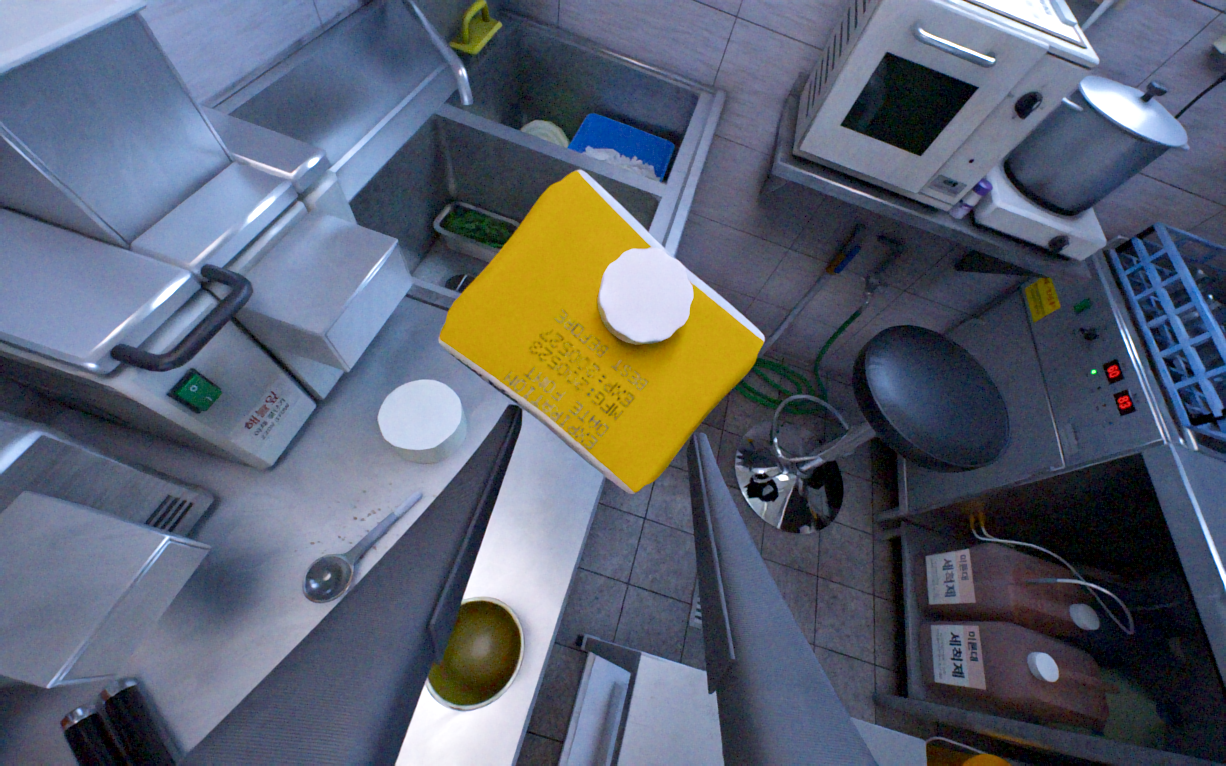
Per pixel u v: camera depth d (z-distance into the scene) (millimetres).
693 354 109
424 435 497
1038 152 855
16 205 317
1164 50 821
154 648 407
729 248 1458
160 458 479
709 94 1062
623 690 909
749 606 90
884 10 672
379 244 411
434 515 96
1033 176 868
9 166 276
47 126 268
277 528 470
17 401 447
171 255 329
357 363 573
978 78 709
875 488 1628
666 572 1343
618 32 1031
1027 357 1172
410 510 504
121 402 351
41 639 264
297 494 489
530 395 108
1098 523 1122
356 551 459
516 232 104
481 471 109
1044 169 851
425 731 418
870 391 963
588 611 1251
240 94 550
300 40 611
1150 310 988
